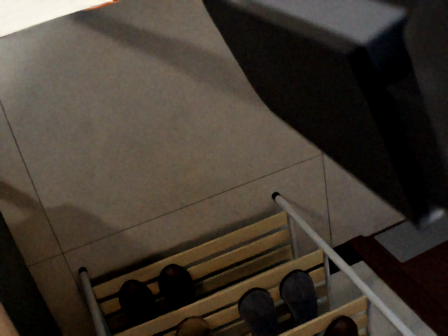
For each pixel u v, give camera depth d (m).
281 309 1.433
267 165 1.587
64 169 1.358
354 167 0.062
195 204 1.552
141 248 1.548
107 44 1.262
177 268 1.474
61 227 1.424
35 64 1.217
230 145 1.511
